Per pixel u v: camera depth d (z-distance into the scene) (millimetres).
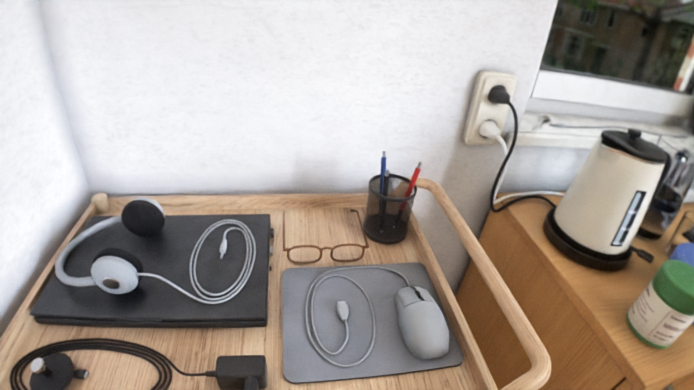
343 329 449
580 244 568
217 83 574
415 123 665
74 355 373
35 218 476
